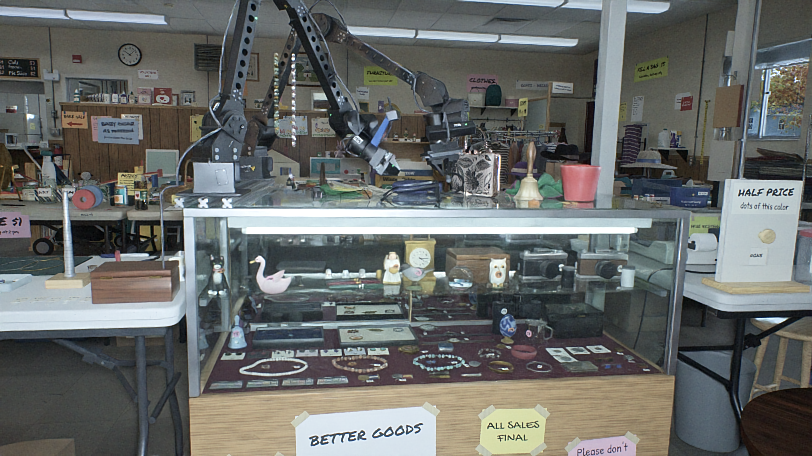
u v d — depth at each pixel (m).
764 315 1.548
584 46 8.984
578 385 1.433
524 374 1.454
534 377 1.437
